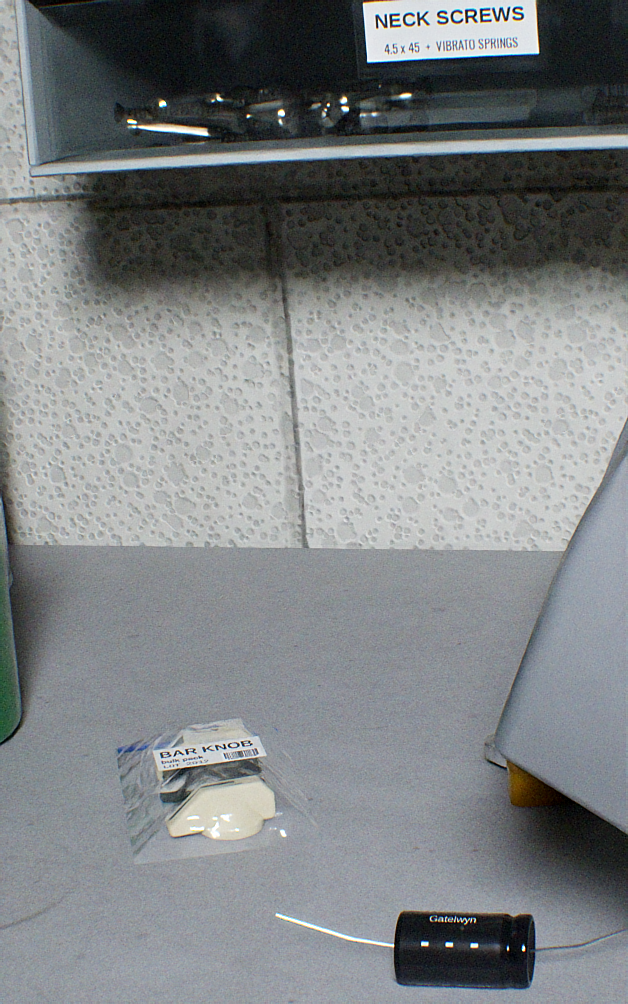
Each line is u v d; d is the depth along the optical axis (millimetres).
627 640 348
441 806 537
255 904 486
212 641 694
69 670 674
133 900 492
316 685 641
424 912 437
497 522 783
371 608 717
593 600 347
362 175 757
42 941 472
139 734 609
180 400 808
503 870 493
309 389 790
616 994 425
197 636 701
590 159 728
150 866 512
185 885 499
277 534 813
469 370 768
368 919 473
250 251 780
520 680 361
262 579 764
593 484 766
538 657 355
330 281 774
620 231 733
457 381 770
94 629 718
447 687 629
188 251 788
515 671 639
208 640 695
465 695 621
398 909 477
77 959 462
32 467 838
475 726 594
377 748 583
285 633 697
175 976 450
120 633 711
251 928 473
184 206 782
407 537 796
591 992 427
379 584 746
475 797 541
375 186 757
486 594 723
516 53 579
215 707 628
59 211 799
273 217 773
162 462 819
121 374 813
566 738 362
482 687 627
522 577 740
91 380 818
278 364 791
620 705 353
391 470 790
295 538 811
